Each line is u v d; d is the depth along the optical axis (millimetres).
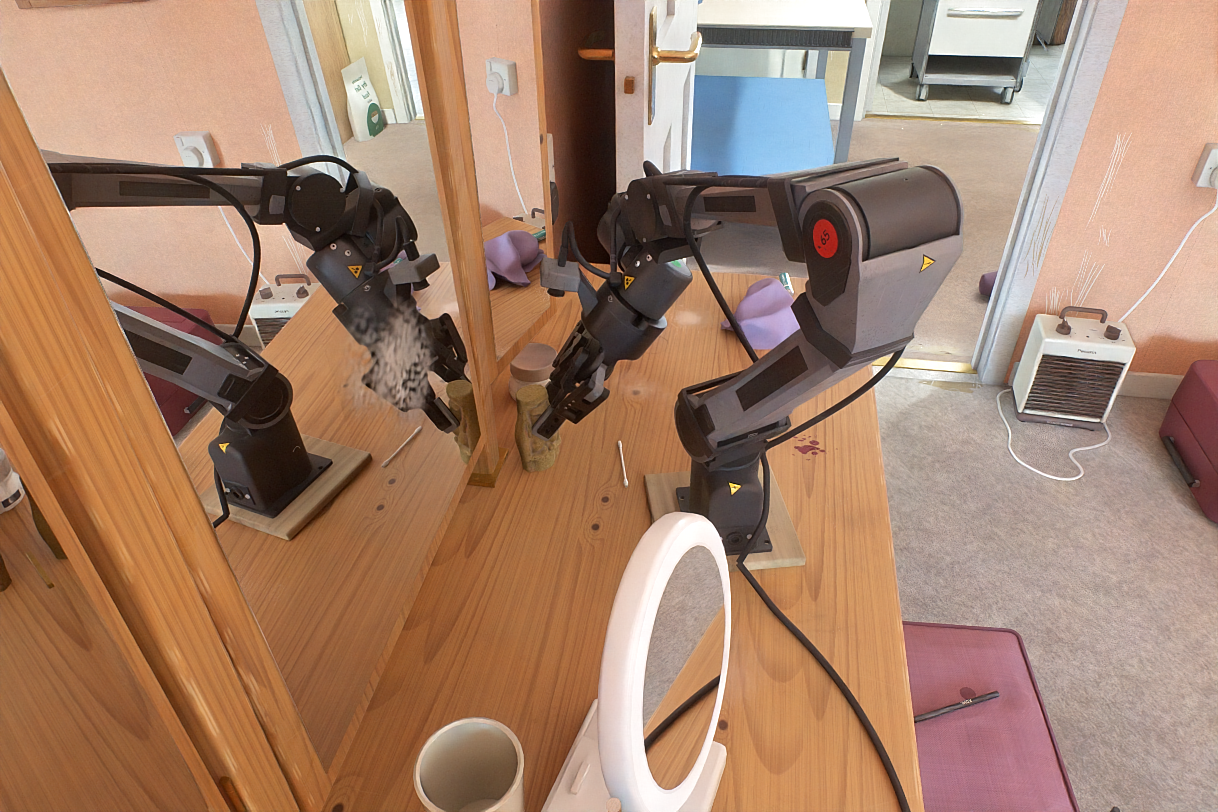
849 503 885
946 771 945
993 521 1886
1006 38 3820
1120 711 1514
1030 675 1051
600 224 857
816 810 632
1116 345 1976
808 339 571
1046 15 3897
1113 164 1907
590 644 752
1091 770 1429
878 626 762
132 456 363
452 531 863
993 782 933
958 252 531
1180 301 2070
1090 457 2047
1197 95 1796
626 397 1035
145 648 403
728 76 3667
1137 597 1713
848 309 529
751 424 711
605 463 941
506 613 780
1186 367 2171
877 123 3844
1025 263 2068
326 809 639
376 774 660
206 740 448
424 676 729
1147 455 2049
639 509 883
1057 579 1753
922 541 1842
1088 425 2106
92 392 337
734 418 713
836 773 654
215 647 437
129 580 372
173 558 397
